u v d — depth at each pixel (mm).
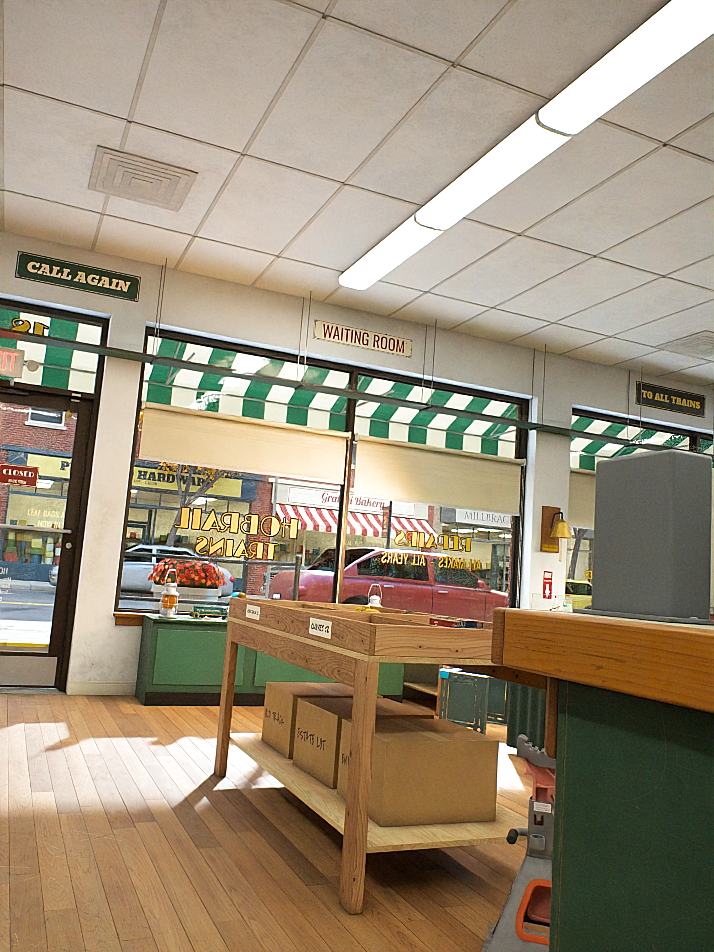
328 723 2945
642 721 545
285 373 7578
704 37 3075
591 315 6390
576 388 7546
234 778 3587
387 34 3290
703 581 617
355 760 2304
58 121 4130
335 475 6565
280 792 3413
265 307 6331
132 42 3460
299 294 6406
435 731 2716
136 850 2594
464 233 5083
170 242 5567
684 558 611
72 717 4695
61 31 3423
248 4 3176
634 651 522
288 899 2293
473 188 4351
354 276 5746
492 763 2624
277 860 2599
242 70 3597
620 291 5848
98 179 4692
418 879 2523
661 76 3426
